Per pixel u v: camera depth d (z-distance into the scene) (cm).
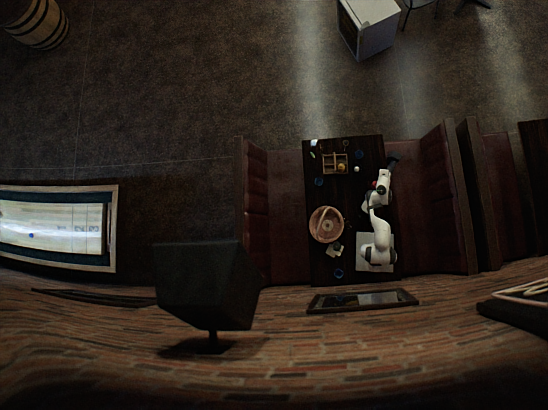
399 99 489.0
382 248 296.3
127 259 451.5
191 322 139.0
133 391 79.3
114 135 506.1
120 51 547.4
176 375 97.4
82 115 519.5
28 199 416.1
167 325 187.6
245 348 140.1
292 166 427.6
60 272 449.4
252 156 389.5
